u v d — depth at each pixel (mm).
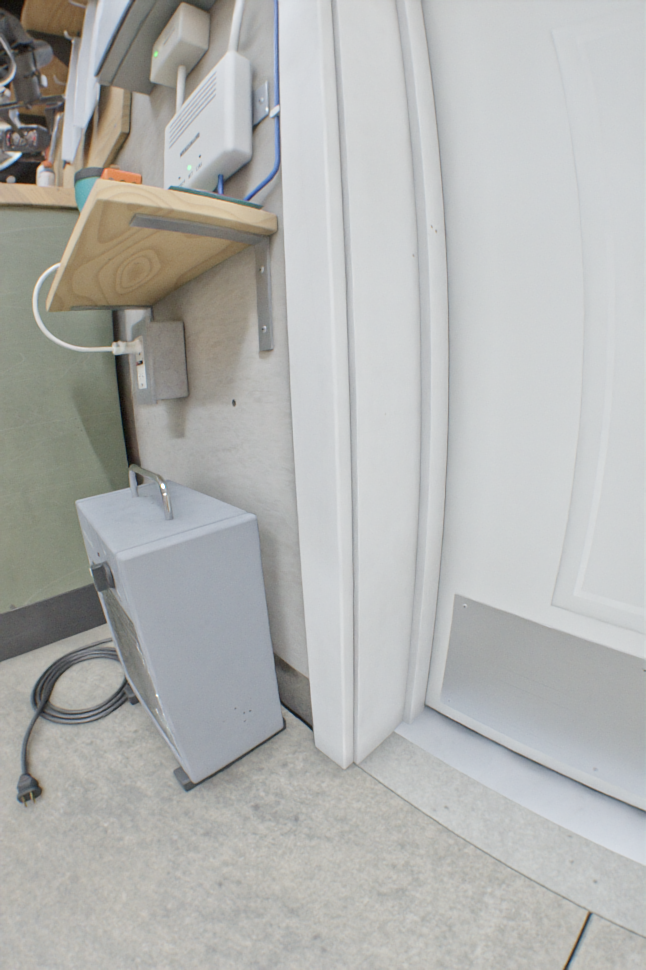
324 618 363
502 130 254
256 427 405
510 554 365
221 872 284
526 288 292
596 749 317
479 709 427
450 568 423
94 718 468
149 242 299
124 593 305
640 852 240
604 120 193
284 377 353
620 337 247
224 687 378
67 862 265
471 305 334
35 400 559
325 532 332
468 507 390
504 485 355
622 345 247
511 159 260
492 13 206
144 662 341
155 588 307
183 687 341
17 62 404
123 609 353
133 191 219
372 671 391
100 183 201
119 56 346
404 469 360
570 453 301
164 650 321
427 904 247
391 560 373
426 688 485
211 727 373
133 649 375
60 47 669
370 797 373
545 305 284
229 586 363
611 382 261
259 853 308
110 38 311
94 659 605
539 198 257
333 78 217
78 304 465
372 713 414
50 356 561
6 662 566
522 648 371
